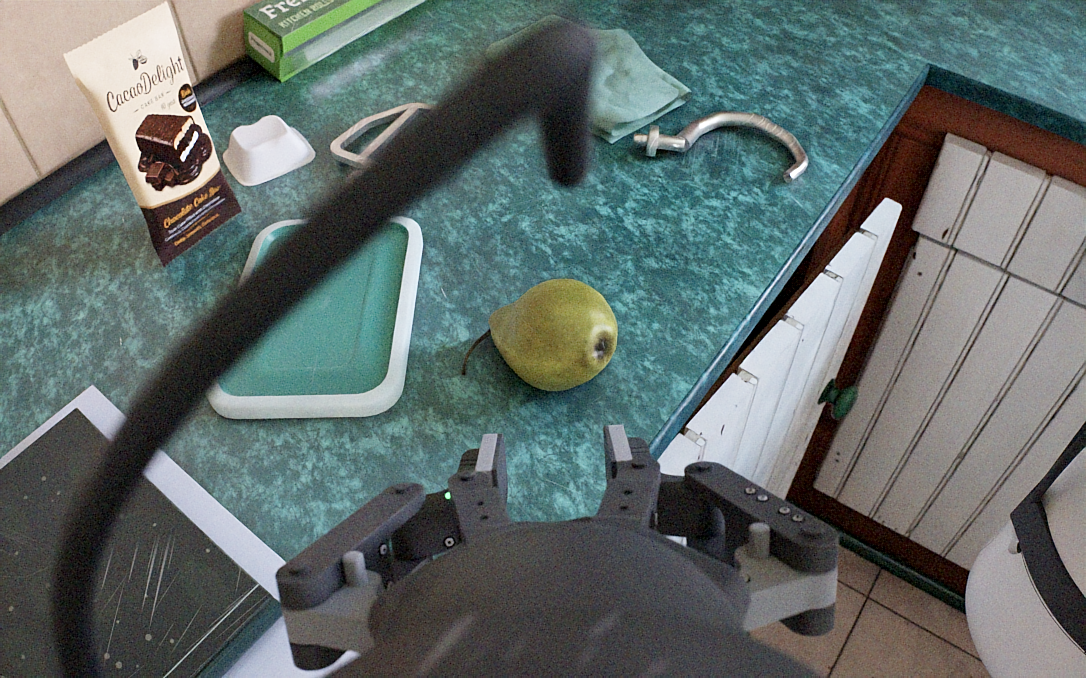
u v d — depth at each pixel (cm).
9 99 56.2
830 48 75.8
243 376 48.1
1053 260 79.3
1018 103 70.6
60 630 7.0
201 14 67.5
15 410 47.3
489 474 23.5
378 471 44.3
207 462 44.7
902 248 93.2
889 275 96.9
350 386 47.4
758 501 19.7
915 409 105.5
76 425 44.1
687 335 50.7
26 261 56.9
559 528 13.6
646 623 8.6
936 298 92.1
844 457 121.0
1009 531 37.3
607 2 82.5
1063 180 74.7
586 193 60.5
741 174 61.9
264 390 47.3
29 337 51.6
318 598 17.6
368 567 19.4
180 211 53.9
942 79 74.0
